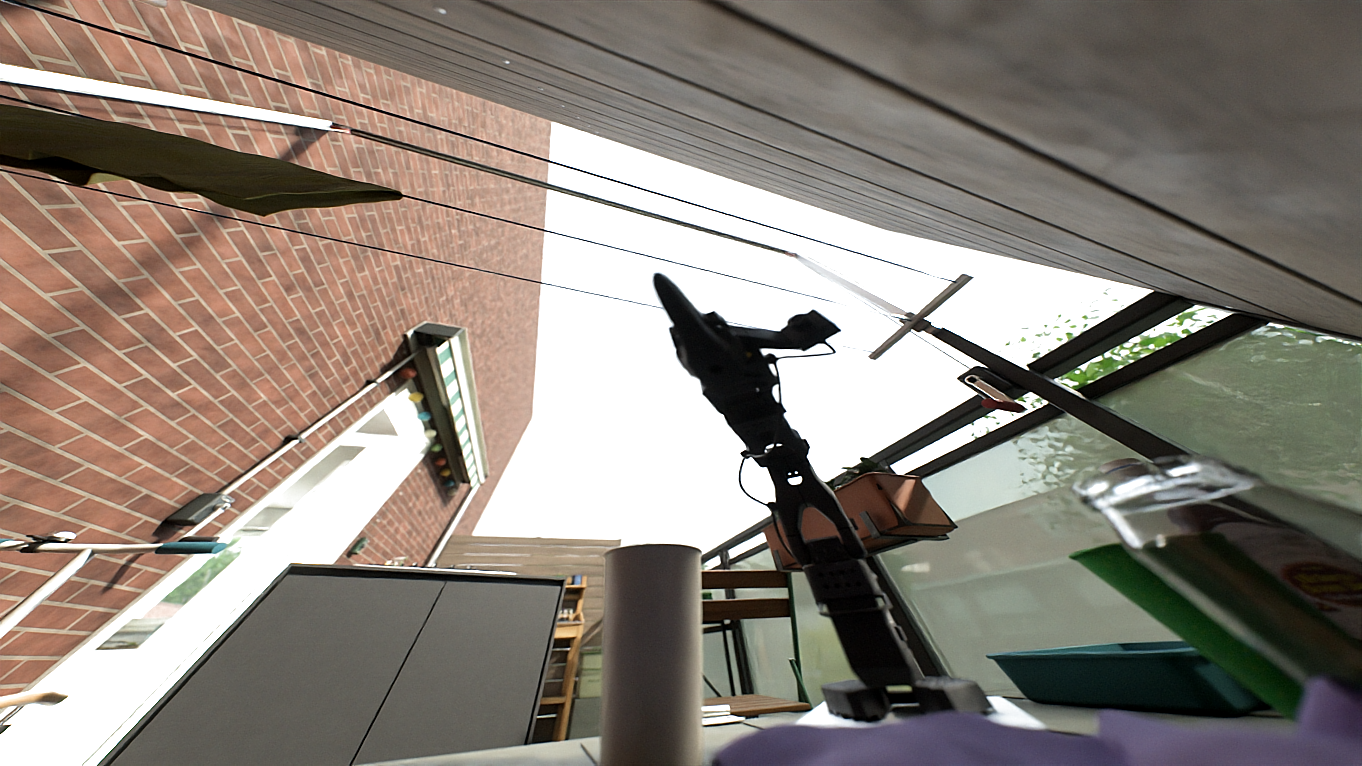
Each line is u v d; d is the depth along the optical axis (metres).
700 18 0.130
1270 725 0.189
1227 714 0.215
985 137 0.159
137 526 0.974
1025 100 0.118
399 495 2.460
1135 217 0.208
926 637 0.745
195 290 0.952
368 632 0.945
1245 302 0.392
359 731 0.815
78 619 0.904
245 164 0.456
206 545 0.735
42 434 0.755
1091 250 0.362
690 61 0.177
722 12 0.122
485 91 0.652
